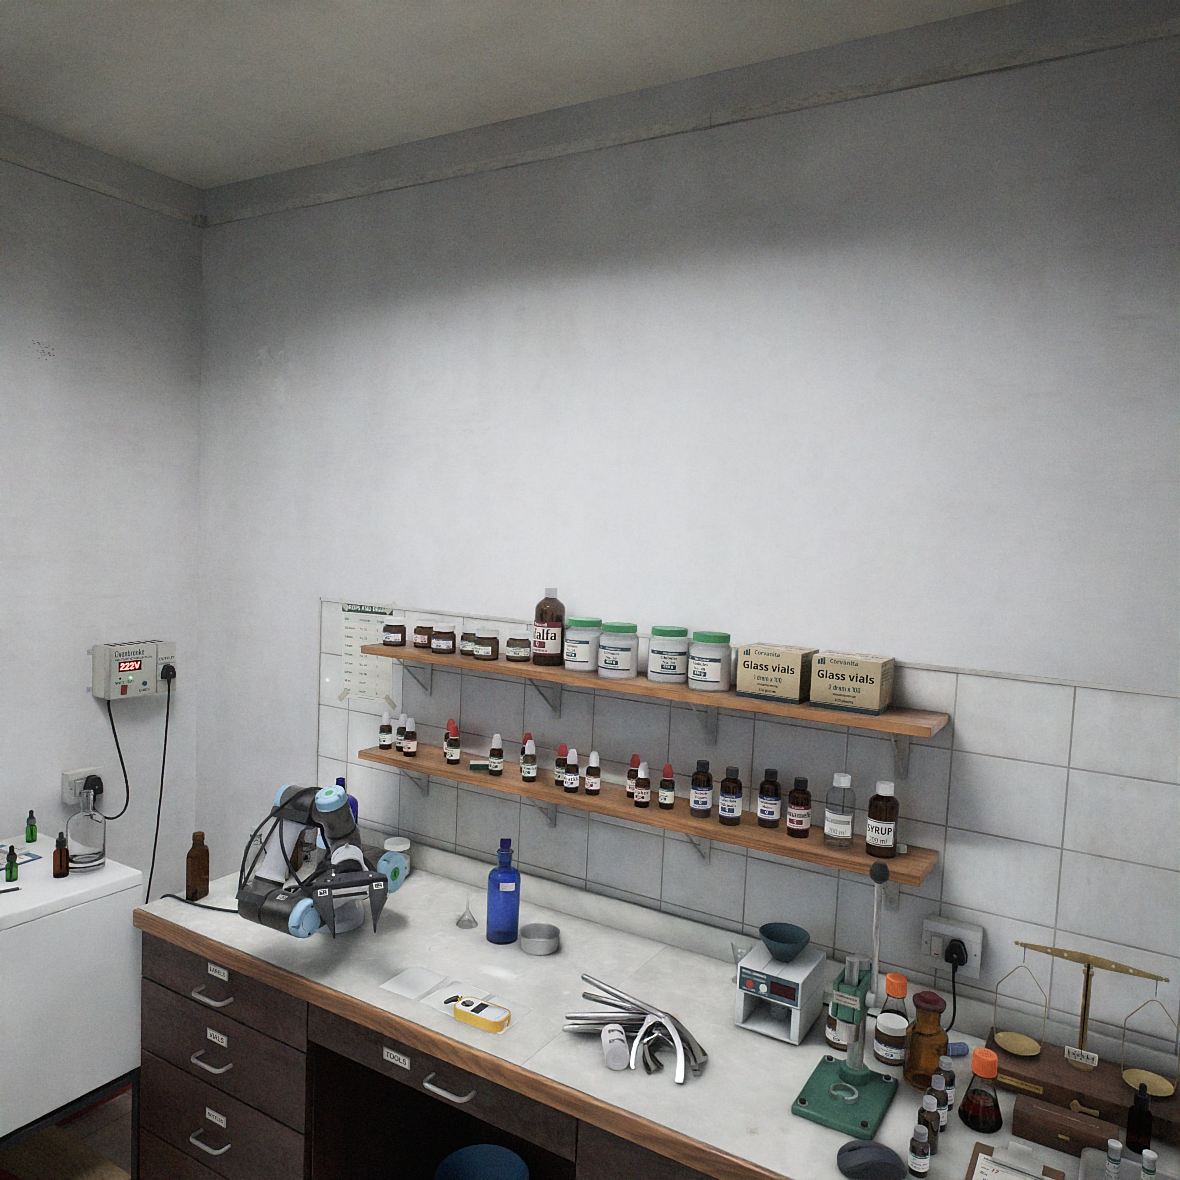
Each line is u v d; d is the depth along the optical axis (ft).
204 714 9.651
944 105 5.710
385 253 8.111
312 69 6.693
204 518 9.525
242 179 8.993
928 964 5.832
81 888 6.956
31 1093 6.702
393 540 8.196
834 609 6.188
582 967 6.476
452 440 7.808
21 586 8.116
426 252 7.873
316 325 8.583
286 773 9.037
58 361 8.242
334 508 8.556
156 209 8.878
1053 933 5.579
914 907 5.996
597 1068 5.283
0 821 8.113
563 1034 5.618
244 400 9.137
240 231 9.069
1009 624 5.637
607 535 7.068
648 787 6.515
